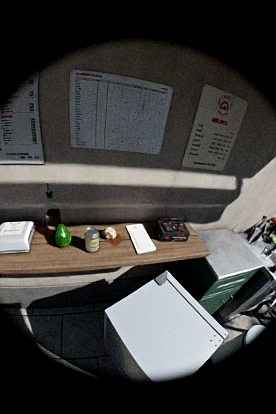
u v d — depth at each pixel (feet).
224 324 4.771
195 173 2.867
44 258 2.134
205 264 3.096
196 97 2.091
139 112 2.048
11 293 3.638
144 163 2.519
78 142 2.089
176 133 2.351
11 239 2.022
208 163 2.784
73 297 4.326
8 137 1.795
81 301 4.564
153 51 1.642
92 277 4.009
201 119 2.283
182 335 2.169
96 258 2.302
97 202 2.735
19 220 2.557
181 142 2.455
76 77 1.637
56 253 2.247
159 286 2.850
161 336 2.130
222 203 3.529
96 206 2.778
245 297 3.858
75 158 2.218
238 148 2.759
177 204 3.212
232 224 4.128
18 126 1.761
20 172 2.118
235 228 4.286
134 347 1.960
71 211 2.715
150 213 3.180
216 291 3.208
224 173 3.029
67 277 3.780
